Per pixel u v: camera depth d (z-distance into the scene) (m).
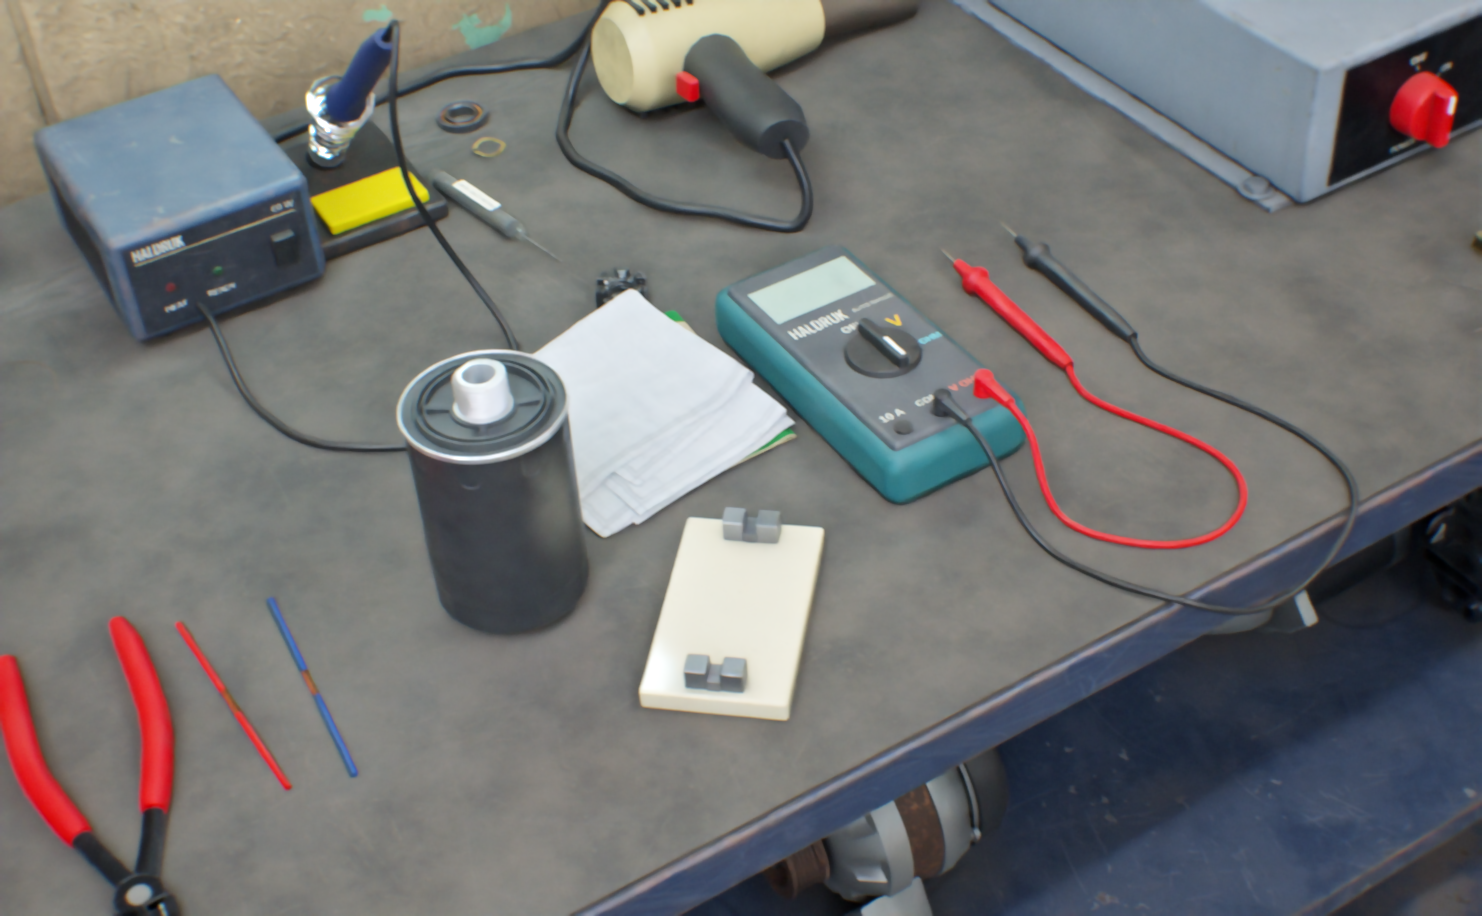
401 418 0.920
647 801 0.897
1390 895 1.720
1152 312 1.149
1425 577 1.614
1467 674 1.534
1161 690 1.537
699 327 1.160
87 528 1.054
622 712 0.938
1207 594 0.984
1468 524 1.518
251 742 0.935
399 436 1.098
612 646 0.970
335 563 1.024
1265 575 1.003
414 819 0.896
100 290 1.217
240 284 1.170
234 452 1.095
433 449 0.902
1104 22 1.312
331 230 1.222
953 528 1.021
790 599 0.971
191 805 0.908
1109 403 1.090
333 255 1.225
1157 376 1.105
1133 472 1.047
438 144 1.325
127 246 1.119
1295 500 1.025
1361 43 1.169
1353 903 1.716
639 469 1.051
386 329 1.173
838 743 0.917
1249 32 1.194
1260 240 1.197
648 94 1.298
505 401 0.918
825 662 0.956
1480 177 1.236
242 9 1.337
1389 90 1.195
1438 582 1.574
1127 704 1.528
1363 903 1.715
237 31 1.343
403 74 1.396
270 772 0.921
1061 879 1.408
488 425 0.912
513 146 1.318
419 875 0.872
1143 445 1.062
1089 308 1.144
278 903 0.864
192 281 1.152
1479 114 1.259
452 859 0.878
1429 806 1.441
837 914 1.395
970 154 1.284
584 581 0.983
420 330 1.171
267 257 1.170
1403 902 1.714
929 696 0.936
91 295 1.214
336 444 1.088
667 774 0.908
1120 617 0.968
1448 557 1.532
